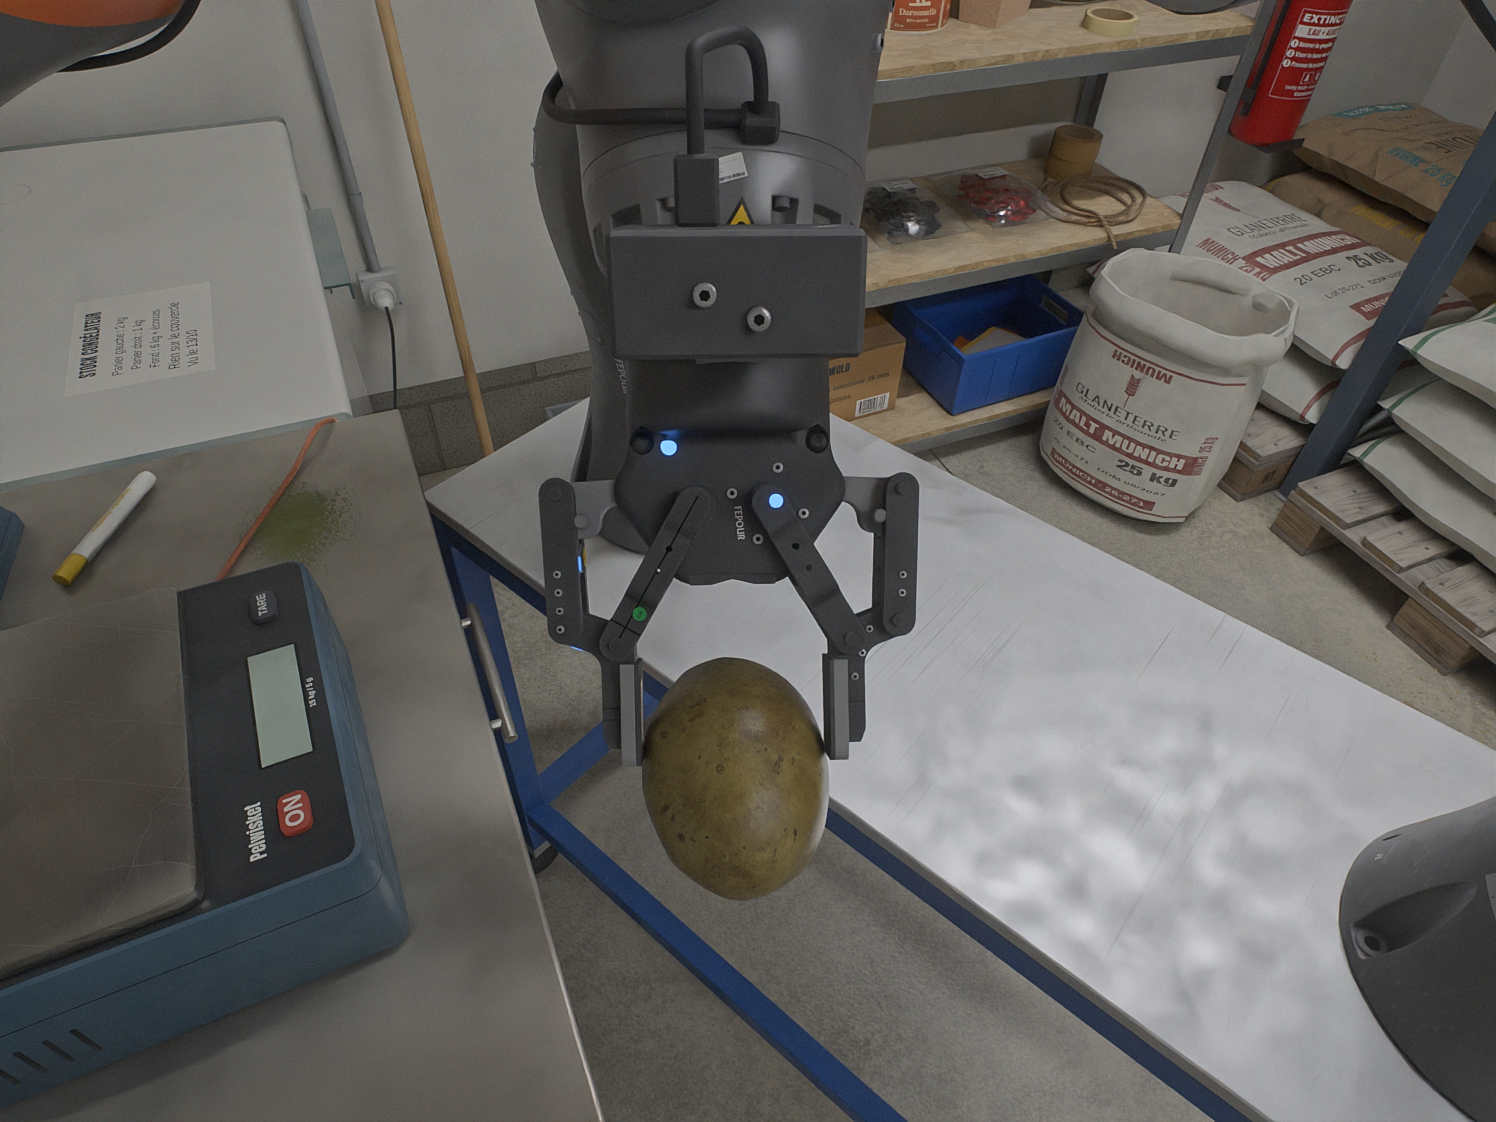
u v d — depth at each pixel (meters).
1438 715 1.825
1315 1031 0.623
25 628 0.596
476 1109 0.519
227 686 0.584
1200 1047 0.614
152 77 1.515
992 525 0.968
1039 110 2.259
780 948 1.464
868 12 0.311
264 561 0.811
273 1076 0.527
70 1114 0.511
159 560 0.808
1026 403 2.320
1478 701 1.853
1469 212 1.732
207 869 0.500
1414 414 1.916
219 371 1.043
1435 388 1.910
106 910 0.470
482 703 0.713
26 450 0.937
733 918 1.496
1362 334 2.048
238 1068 0.530
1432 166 2.320
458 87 1.708
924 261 1.927
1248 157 2.655
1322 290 2.144
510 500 0.972
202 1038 0.540
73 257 1.213
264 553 0.817
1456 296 2.163
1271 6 1.800
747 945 1.466
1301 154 2.583
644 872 1.546
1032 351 2.236
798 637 0.852
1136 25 1.785
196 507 0.856
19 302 1.132
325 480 0.888
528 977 0.570
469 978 0.568
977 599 0.893
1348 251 2.266
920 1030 1.385
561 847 1.358
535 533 0.938
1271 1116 0.586
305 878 0.498
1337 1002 0.637
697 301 0.234
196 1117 0.512
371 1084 0.526
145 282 1.174
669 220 0.304
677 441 0.332
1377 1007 0.628
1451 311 2.142
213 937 0.492
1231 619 0.885
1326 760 0.775
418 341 2.004
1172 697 0.817
